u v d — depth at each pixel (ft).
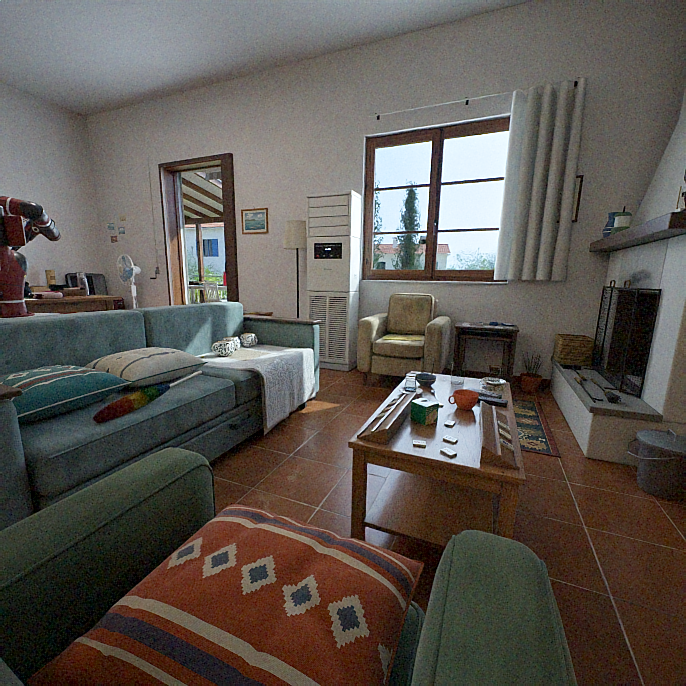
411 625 1.729
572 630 3.108
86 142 15.891
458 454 3.354
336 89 11.187
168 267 15.190
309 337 8.436
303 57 11.305
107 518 1.652
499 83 9.442
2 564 1.339
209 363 6.748
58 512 1.626
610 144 8.745
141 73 12.340
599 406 5.921
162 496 1.891
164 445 4.620
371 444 3.529
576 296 9.578
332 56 11.060
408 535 3.559
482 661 1.018
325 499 4.894
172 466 2.047
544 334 10.042
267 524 1.832
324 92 11.355
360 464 3.623
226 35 10.328
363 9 9.250
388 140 11.006
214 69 12.035
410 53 10.170
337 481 5.332
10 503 3.163
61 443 3.517
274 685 1.131
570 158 8.748
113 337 5.889
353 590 1.474
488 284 10.400
